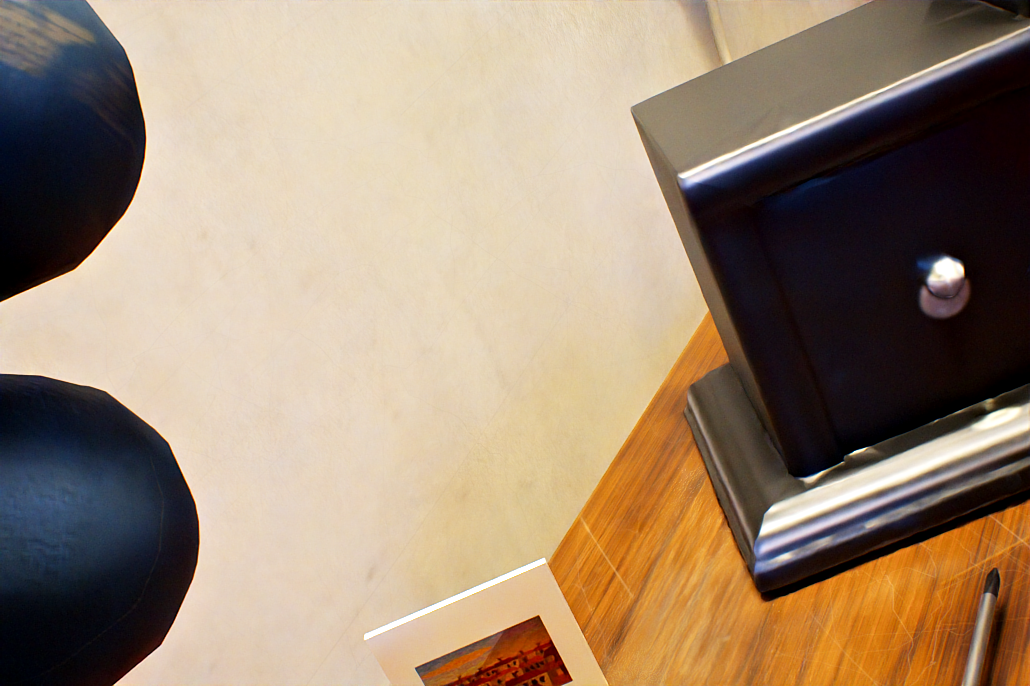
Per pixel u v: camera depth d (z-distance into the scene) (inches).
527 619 12.88
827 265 13.30
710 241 13.05
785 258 13.24
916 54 13.02
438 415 16.58
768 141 12.65
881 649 12.60
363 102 16.07
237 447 13.76
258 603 13.76
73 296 12.31
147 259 13.07
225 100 14.19
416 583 15.86
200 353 13.50
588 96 20.56
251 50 14.60
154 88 13.40
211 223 13.82
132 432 2.06
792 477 14.25
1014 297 13.59
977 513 13.76
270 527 14.02
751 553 13.91
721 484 15.40
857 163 12.91
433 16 17.45
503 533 17.42
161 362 13.07
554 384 18.83
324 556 14.63
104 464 1.97
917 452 13.78
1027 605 12.31
